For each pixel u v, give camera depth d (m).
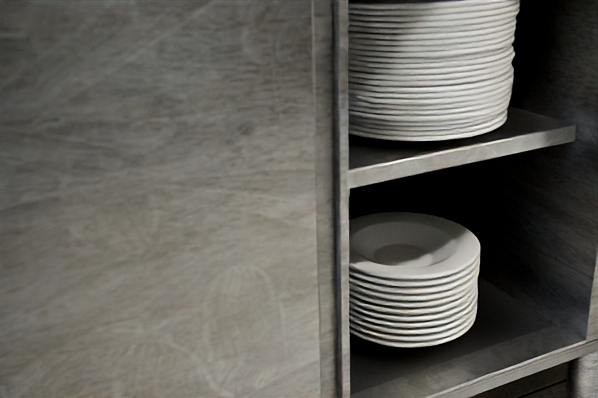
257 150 0.696
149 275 0.685
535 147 0.944
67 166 0.615
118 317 0.684
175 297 0.706
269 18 0.657
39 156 0.602
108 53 0.601
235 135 0.680
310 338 0.805
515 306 1.135
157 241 0.677
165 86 0.632
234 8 0.639
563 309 1.061
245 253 0.728
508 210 1.129
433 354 1.014
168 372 0.731
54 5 0.570
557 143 0.961
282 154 0.711
